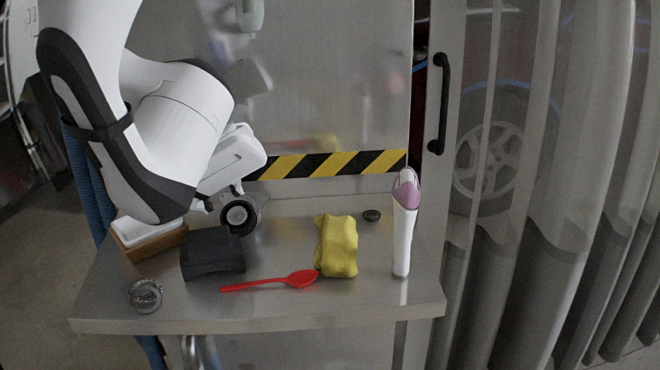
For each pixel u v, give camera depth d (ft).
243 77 2.561
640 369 4.712
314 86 2.631
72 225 8.049
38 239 7.605
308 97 2.661
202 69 1.507
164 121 1.406
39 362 5.020
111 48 0.991
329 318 2.107
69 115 1.075
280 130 2.745
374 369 3.946
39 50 0.912
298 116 2.713
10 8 8.831
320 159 2.865
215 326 2.071
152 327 2.046
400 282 2.259
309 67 2.572
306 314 2.082
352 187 2.989
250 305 2.132
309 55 2.537
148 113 1.418
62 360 5.151
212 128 1.524
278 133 2.753
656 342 5.051
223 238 2.275
